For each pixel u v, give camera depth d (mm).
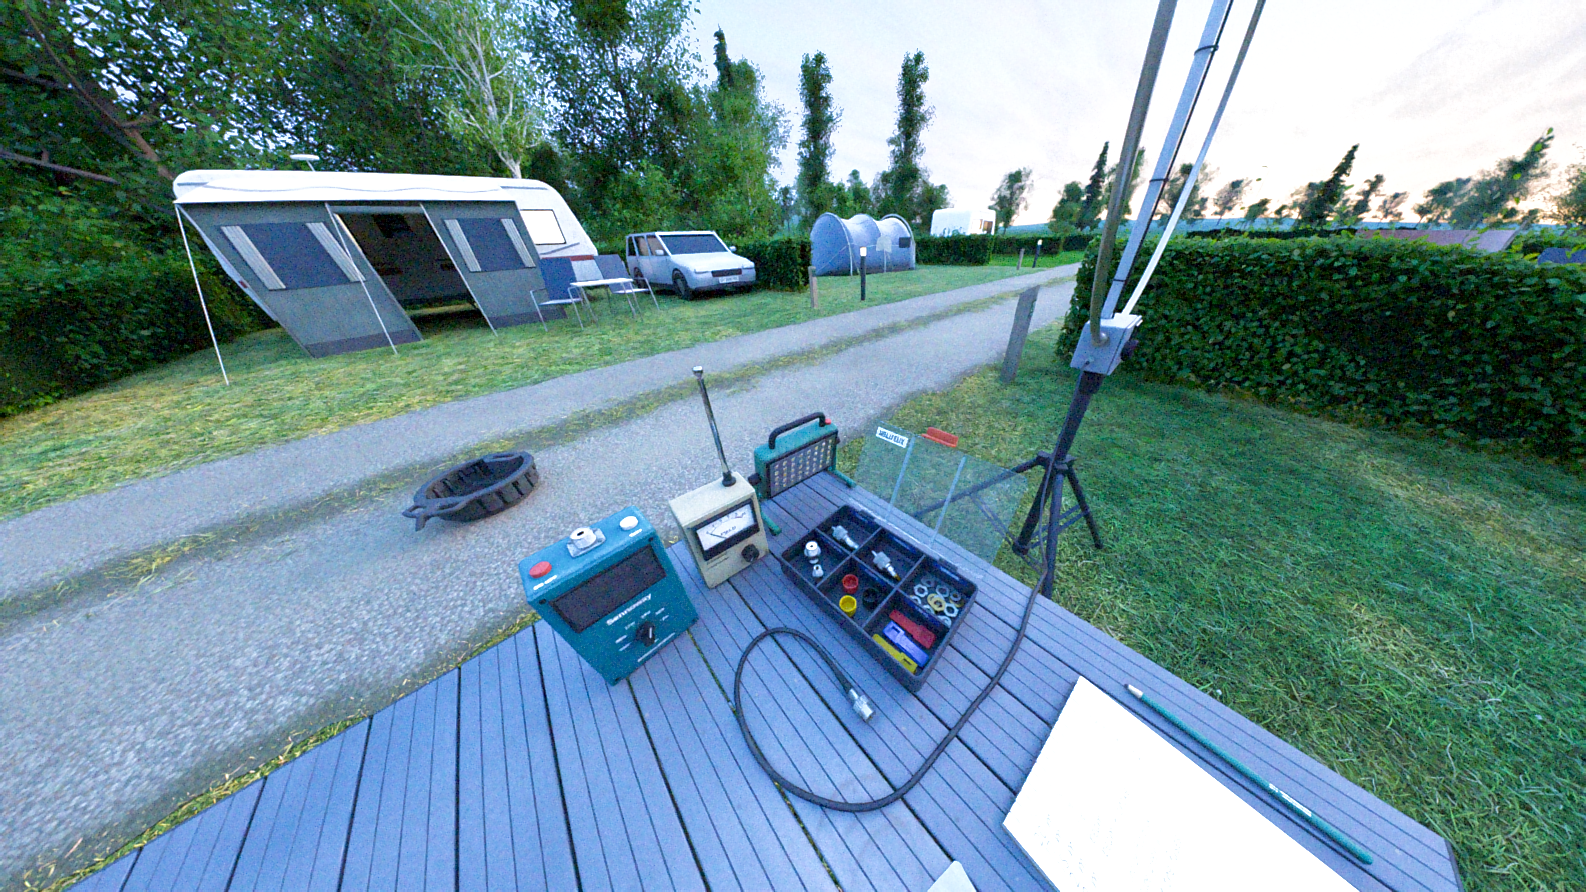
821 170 43440
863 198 48269
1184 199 807
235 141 5939
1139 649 974
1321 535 1300
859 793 248
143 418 2891
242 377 3851
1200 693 292
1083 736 265
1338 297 1767
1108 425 2102
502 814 243
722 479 399
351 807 246
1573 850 576
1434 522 1337
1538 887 554
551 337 4887
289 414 2781
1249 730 268
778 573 420
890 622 352
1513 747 719
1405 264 1611
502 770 264
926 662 318
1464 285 1522
